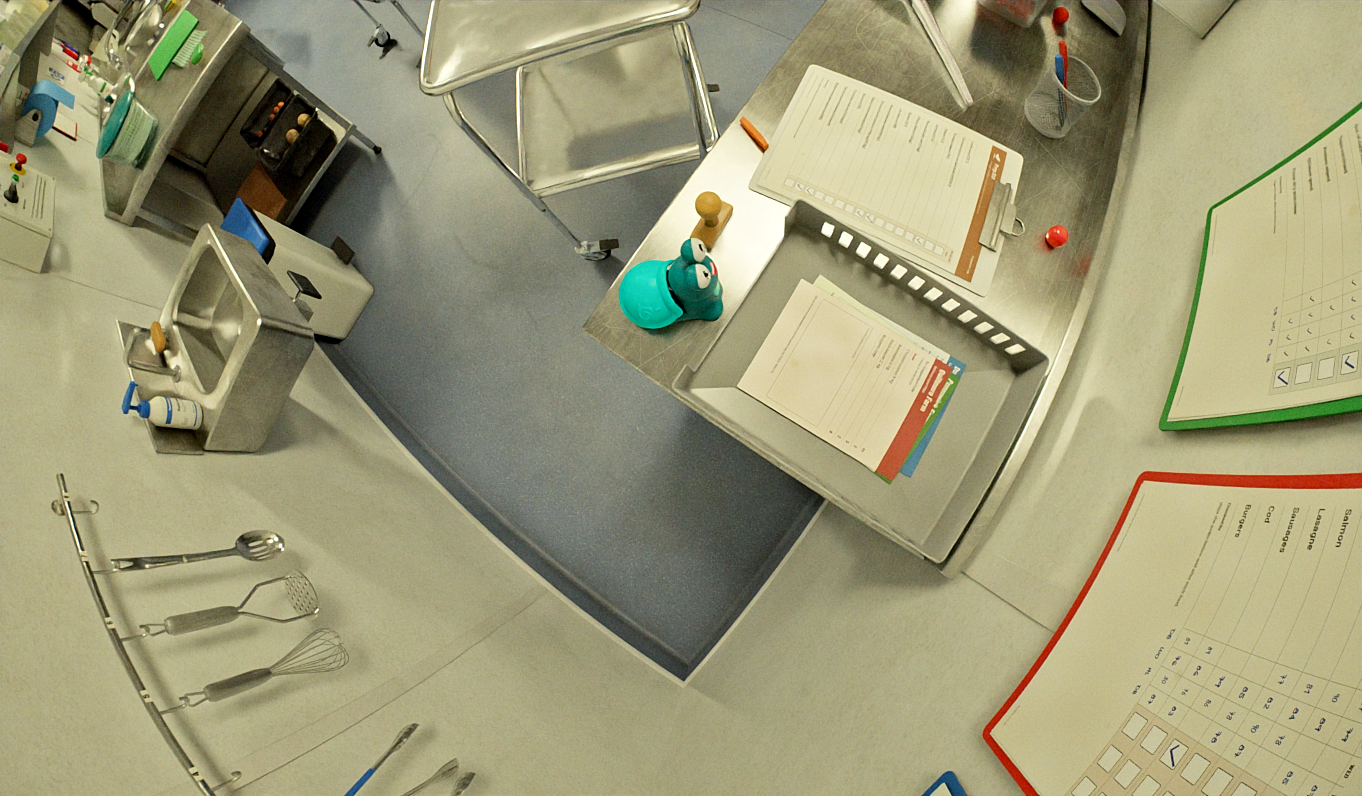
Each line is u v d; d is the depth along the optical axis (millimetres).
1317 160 137
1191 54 376
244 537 561
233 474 726
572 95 1239
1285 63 181
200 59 1032
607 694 923
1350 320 95
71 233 678
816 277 570
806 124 620
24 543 194
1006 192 546
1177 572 165
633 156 1162
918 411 512
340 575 742
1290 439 128
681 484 1395
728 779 499
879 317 546
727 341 567
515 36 751
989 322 477
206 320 893
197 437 697
